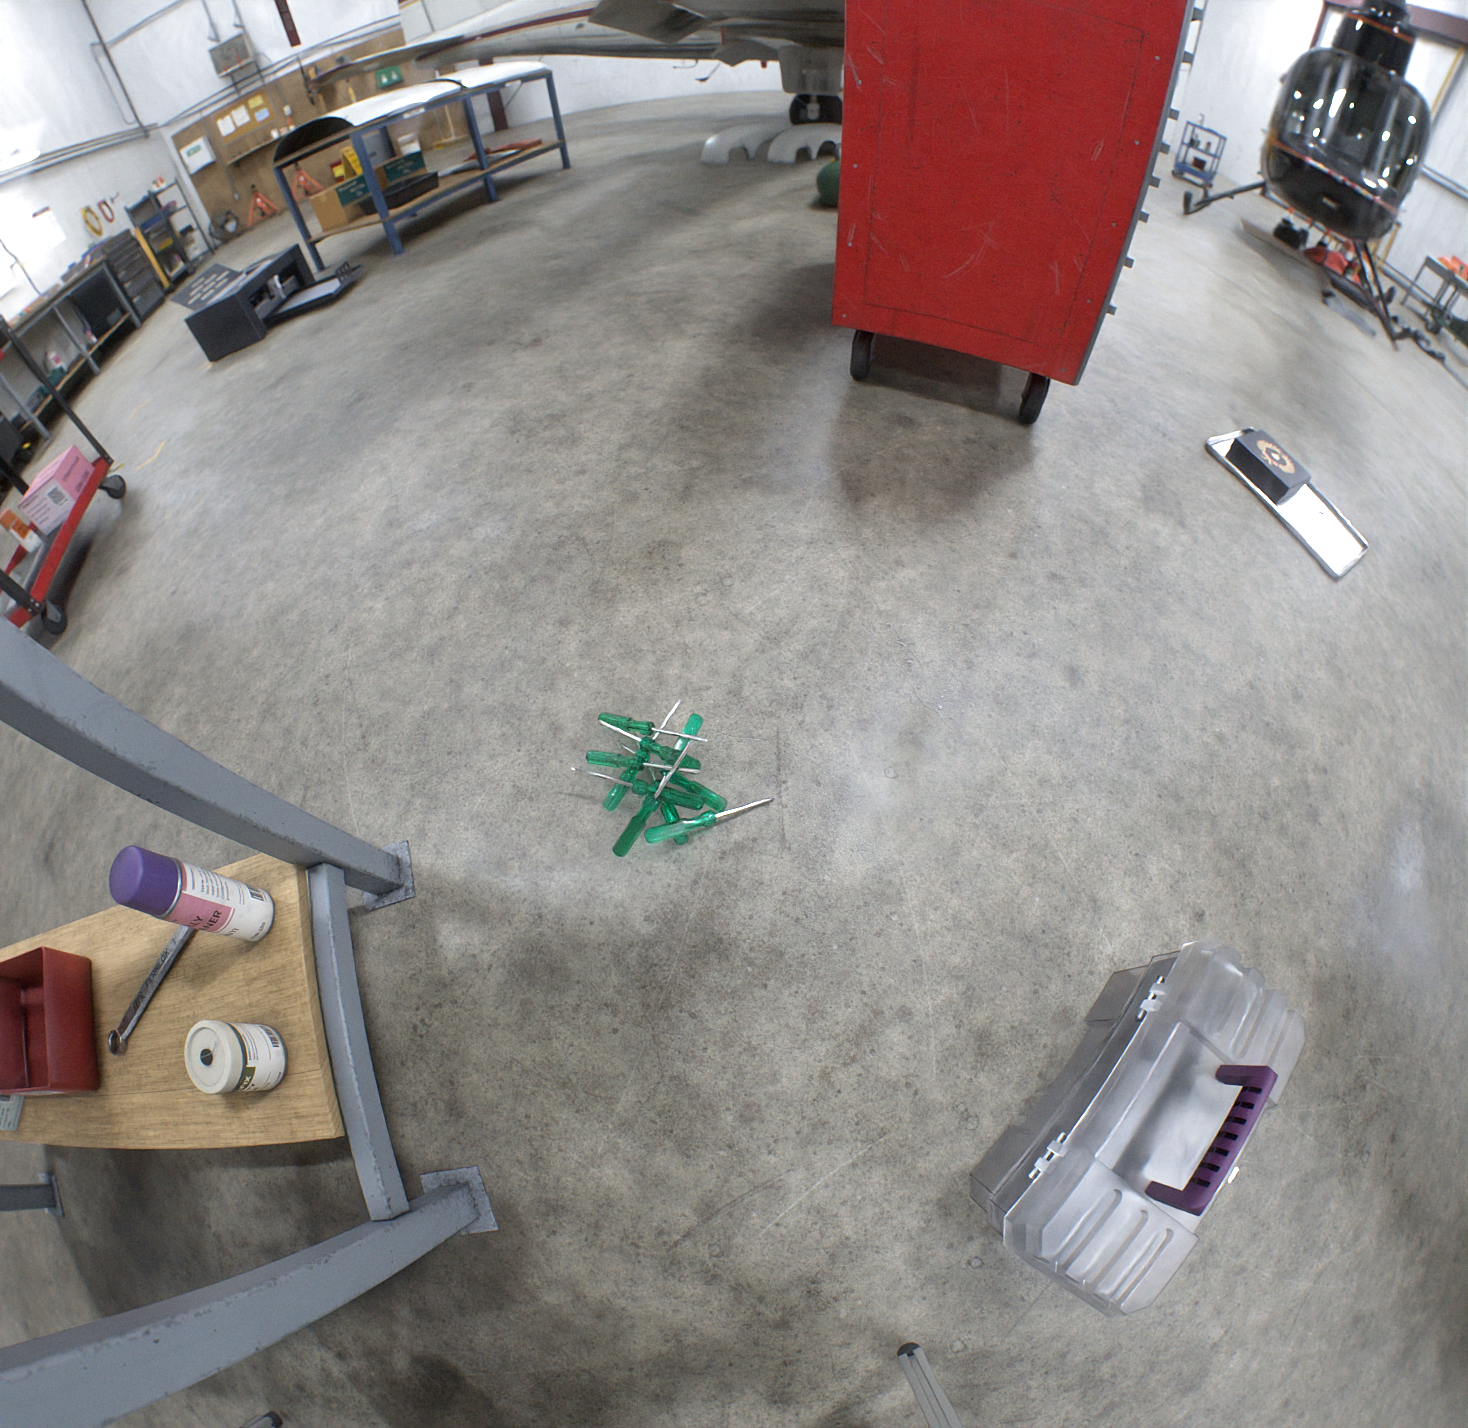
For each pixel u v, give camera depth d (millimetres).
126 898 360
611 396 1271
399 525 1113
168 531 1266
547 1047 643
